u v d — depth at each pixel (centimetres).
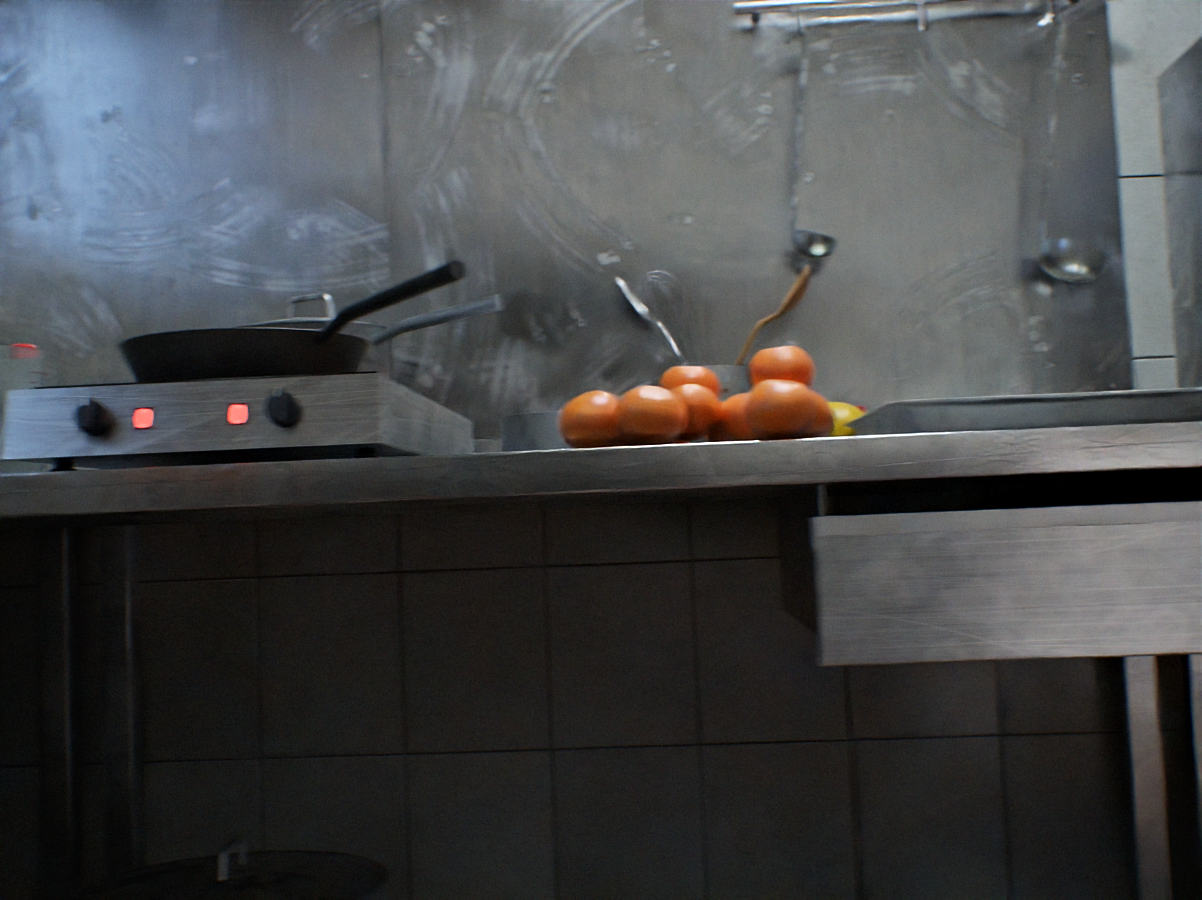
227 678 197.5
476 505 160.5
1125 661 184.1
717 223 196.8
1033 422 136.6
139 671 195.2
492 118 199.7
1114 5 195.9
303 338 140.6
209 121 202.2
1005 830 189.8
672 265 196.8
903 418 137.8
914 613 125.6
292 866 151.9
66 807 191.3
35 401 133.6
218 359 138.6
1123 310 192.7
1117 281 193.0
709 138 197.7
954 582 125.6
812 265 195.7
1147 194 193.9
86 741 198.1
